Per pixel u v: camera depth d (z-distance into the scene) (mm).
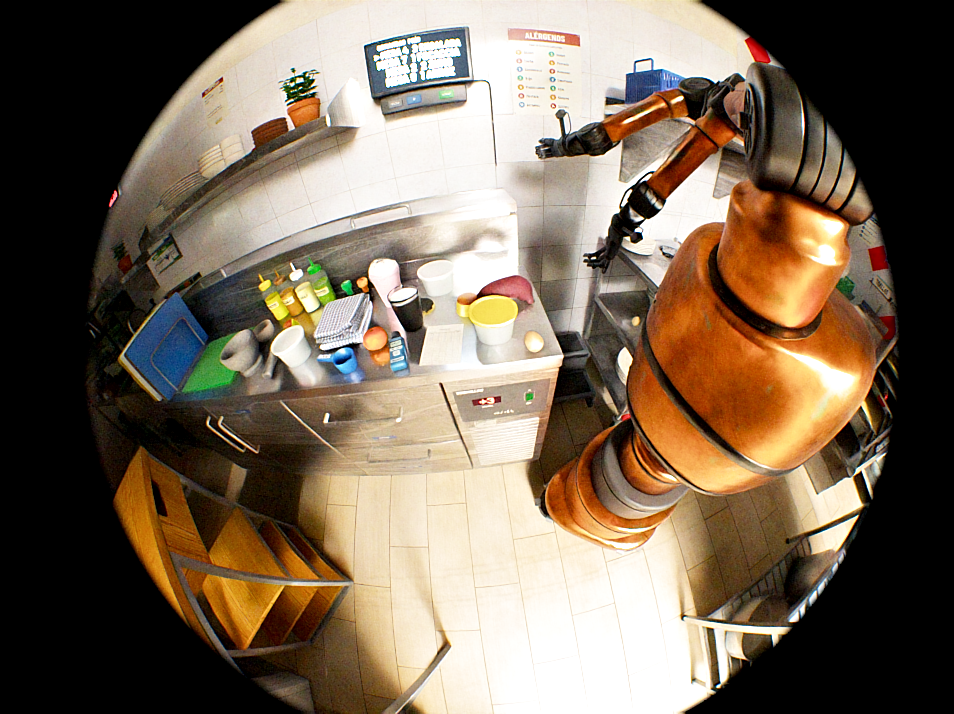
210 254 836
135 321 846
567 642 634
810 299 109
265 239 900
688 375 270
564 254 1216
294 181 762
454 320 718
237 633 268
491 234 814
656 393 339
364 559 935
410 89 575
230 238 828
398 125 712
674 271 295
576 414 1446
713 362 226
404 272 872
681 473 329
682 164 327
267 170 683
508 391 698
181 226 654
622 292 1353
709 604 577
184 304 666
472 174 902
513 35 483
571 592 805
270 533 769
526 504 1125
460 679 528
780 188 88
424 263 859
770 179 89
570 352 1432
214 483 1098
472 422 800
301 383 595
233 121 457
